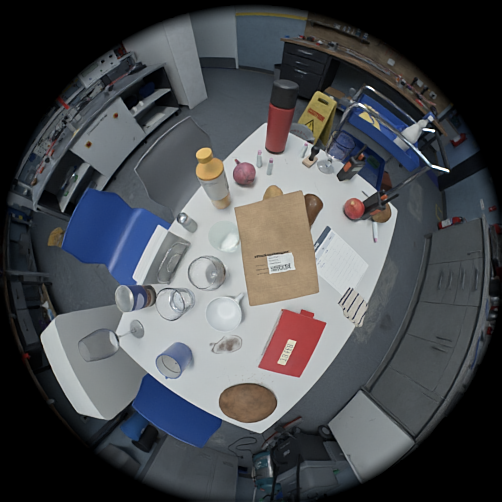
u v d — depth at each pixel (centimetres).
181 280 43.3
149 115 130.8
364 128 40.9
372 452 32.7
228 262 44.0
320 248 44.5
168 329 41.3
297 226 37.9
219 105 143.3
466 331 33.9
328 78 101.5
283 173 47.8
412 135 28.9
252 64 147.1
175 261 42.0
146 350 40.1
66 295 111.1
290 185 47.2
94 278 115.0
